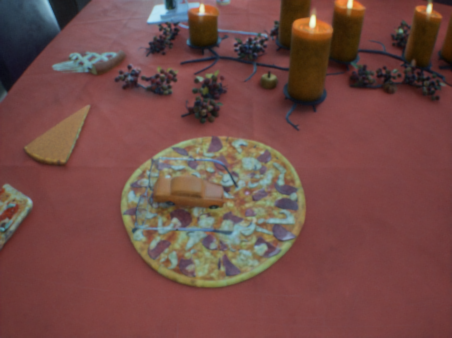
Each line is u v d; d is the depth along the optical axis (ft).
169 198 1.691
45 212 1.785
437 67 2.915
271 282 1.510
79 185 1.927
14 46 3.217
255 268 1.530
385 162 2.020
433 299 1.381
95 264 1.570
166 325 1.367
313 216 1.759
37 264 1.551
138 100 2.500
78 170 2.012
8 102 2.591
